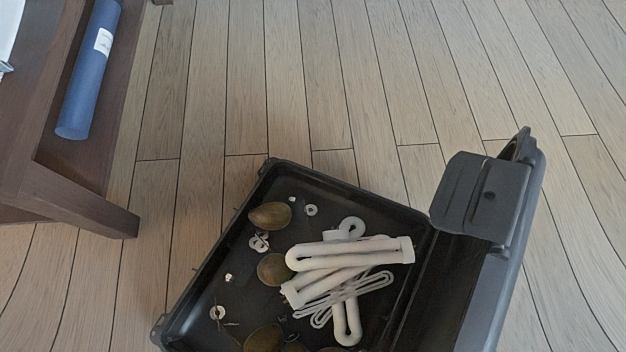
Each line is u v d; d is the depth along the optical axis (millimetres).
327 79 1017
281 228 776
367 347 696
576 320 723
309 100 984
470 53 1062
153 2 1173
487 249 308
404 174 878
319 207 834
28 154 463
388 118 955
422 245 715
